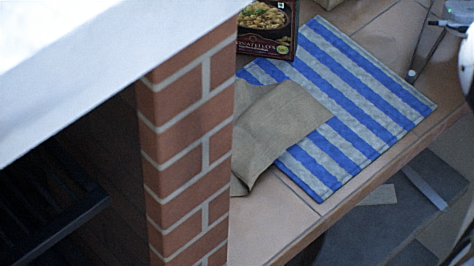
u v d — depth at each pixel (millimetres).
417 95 1469
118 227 1167
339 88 1475
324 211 1350
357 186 1376
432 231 2204
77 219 1027
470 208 2043
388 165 1398
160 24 757
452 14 1438
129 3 711
